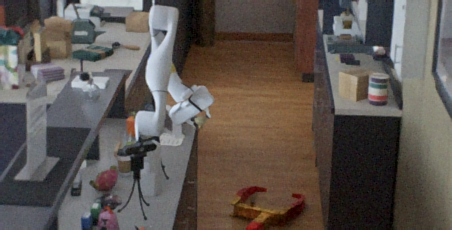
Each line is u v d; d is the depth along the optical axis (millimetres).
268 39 9322
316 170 6302
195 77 8212
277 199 5855
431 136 3846
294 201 5832
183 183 3895
